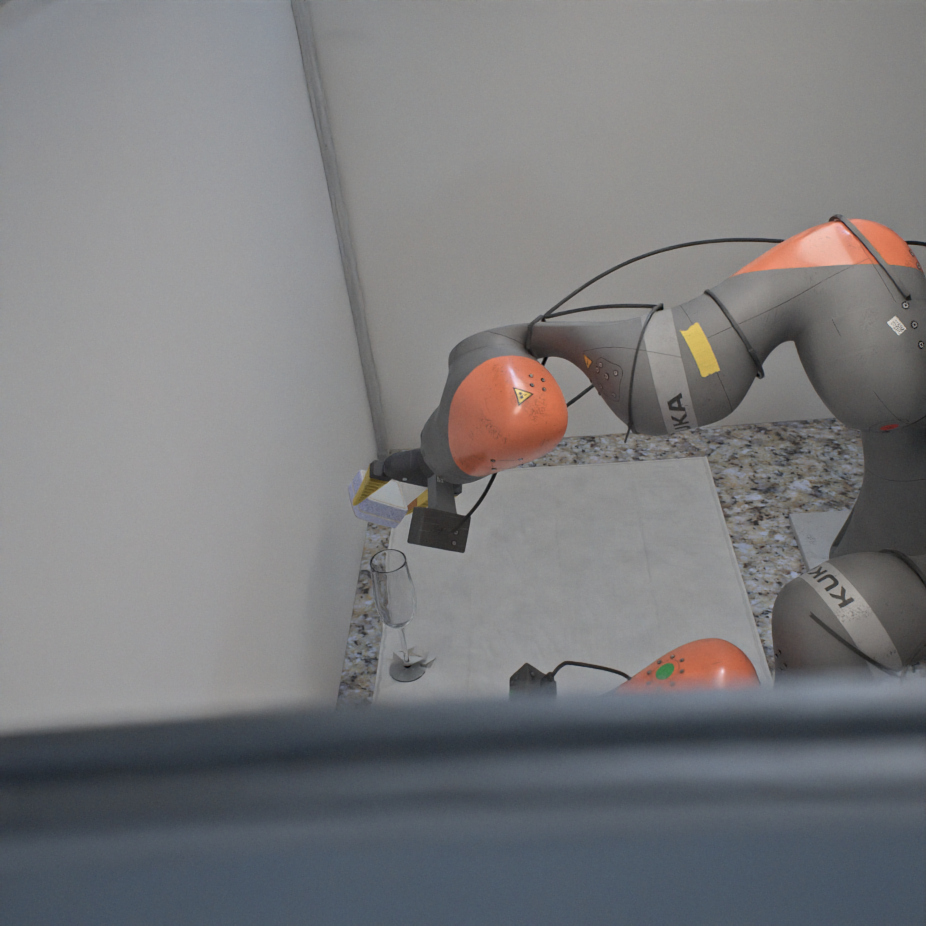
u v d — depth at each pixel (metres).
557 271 1.912
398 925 0.148
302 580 1.437
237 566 1.158
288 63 1.598
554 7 1.666
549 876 0.141
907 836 0.134
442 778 0.146
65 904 0.145
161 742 0.157
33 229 0.762
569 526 1.883
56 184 0.803
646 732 0.152
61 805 0.150
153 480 0.939
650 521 1.872
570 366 2.024
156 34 1.047
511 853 0.138
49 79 0.811
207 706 1.039
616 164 1.800
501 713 0.154
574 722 0.152
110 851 0.143
